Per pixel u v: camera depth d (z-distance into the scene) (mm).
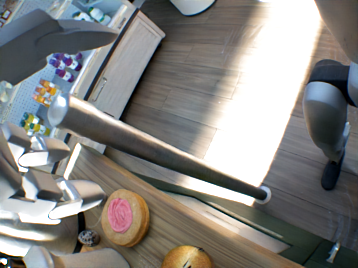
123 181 346
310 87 441
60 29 124
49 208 144
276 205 1062
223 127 1353
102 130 395
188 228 268
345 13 191
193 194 630
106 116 406
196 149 1402
